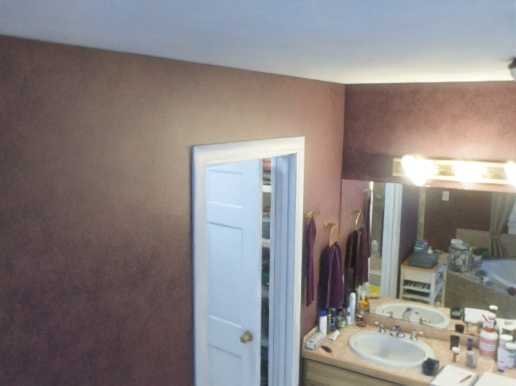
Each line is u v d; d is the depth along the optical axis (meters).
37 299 1.416
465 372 2.807
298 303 2.970
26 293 1.384
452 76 2.613
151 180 1.785
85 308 1.572
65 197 1.469
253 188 2.822
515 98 2.855
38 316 1.424
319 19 1.019
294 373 3.016
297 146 2.777
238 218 2.920
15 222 1.336
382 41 1.331
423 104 3.115
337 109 3.278
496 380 2.757
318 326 3.287
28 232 1.373
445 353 3.069
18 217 1.342
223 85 2.123
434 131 3.102
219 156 2.123
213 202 3.037
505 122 2.897
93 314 1.603
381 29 1.137
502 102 2.891
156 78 1.762
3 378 1.345
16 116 1.312
